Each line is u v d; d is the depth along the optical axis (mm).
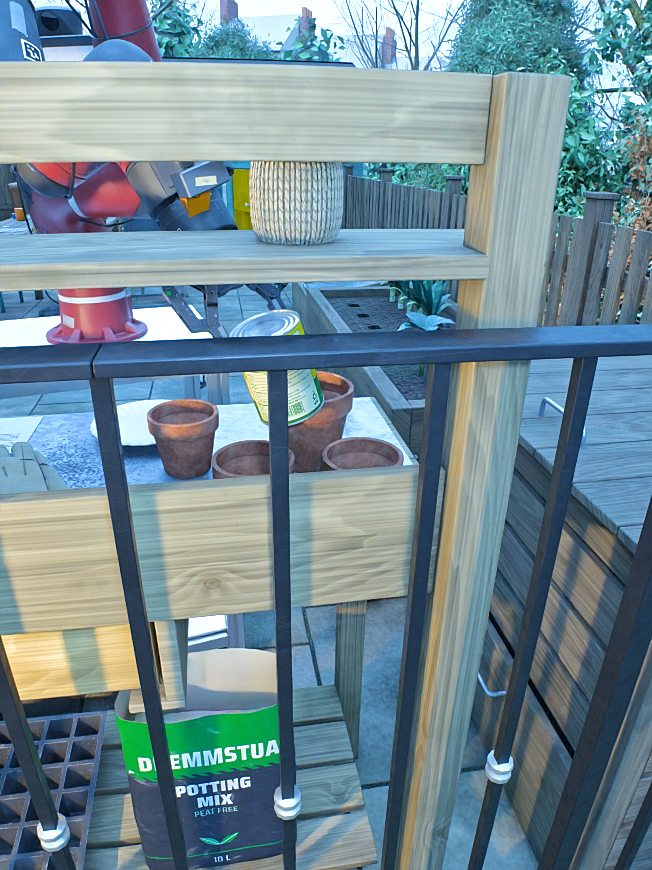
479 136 429
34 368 363
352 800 1049
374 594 607
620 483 908
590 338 431
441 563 588
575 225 2337
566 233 2402
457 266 446
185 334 1302
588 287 2284
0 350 388
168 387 3493
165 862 912
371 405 1014
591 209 2199
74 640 614
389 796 638
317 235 475
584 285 2295
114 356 378
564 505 500
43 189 662
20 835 926
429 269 444
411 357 403
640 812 755
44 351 386
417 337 425
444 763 693
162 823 868
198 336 1289
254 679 928
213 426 764
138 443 824
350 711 1293
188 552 548
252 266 421
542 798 1119
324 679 1576
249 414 973
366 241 504
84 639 615
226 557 557
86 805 977
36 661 617
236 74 387
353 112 408
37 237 518
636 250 1999
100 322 1230
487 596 591
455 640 609
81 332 1225
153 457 834
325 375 835
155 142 395
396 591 610
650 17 7302
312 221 467
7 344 1228
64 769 1036
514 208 435
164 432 739
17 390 1104
